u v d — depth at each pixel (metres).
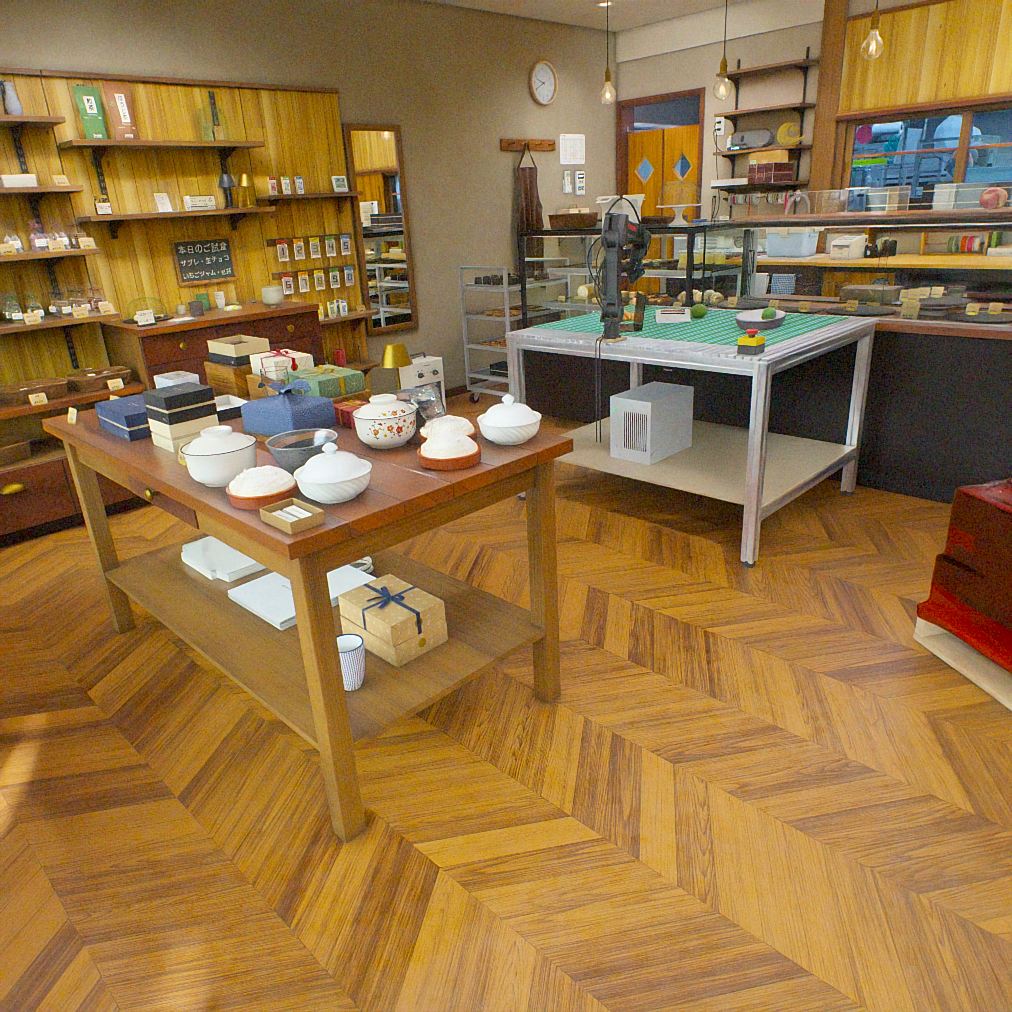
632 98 6.070
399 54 4.706
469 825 1.738
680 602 2.628
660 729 2.012
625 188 6.408
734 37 5.361
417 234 5.102
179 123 3.892
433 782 1.874
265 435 1.996
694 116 8.744
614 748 1.953
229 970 1.436
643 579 2.800
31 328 3.353
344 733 1.627
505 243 5.673
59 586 3.018
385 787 1.868
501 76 5.297
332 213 4.611
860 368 3.236
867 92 4.884
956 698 2.063
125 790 1.909
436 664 1.926
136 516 3.692
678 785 1.819
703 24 5.487
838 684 2.150
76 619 2.756
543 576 1.992
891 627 2.408
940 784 1.775
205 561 2.510
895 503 3.325
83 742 2.096
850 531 3.085
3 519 3.342
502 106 5.363
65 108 3.535
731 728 2.000
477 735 2.031
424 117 4.935
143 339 3.539
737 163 5.628
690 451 3.402
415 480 1.666
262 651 2.029
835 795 1.761
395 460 1.806
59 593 2.960
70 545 3.401
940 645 2.261
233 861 1.679
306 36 4.275
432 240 5.199
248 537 1.499
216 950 1.477
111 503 3.648
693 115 8.722
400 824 1.753
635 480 3.772
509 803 1.795
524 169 5.568
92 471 2.450
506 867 1.623
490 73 5.225
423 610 1.941
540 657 2.101
